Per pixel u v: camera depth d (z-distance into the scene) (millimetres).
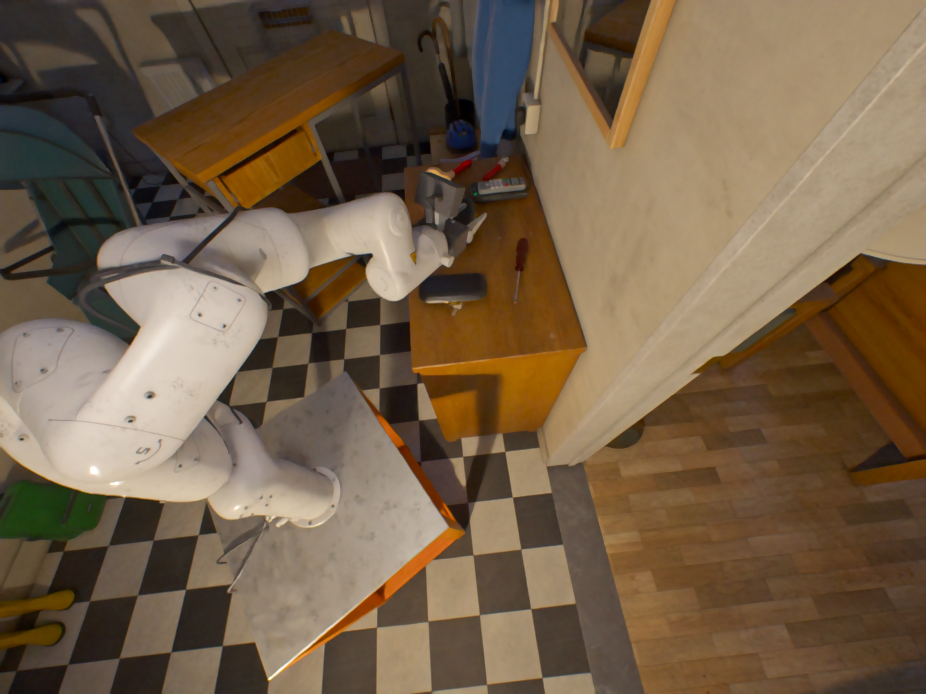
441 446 1665
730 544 1408
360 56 1537
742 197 382
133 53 2216
